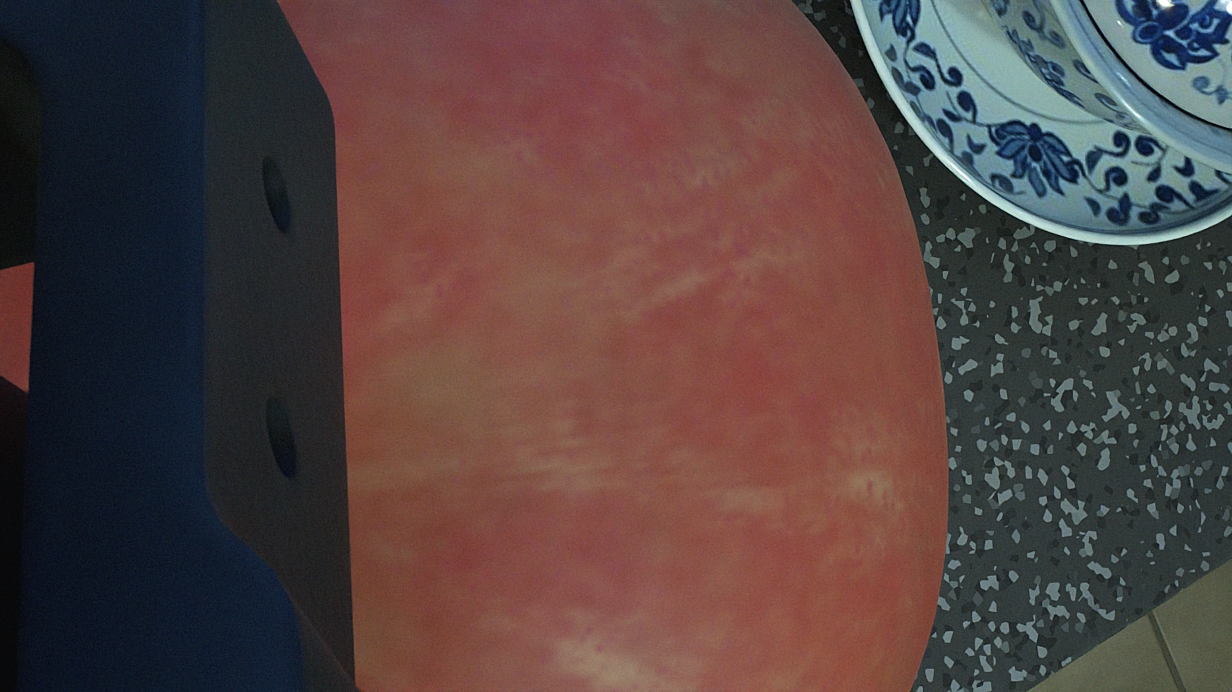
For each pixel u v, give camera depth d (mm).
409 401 134
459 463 135
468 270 134
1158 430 531
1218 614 1653
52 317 75
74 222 77
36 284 76
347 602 82
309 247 87
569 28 139
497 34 137
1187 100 456
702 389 138
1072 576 520
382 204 133
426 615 135
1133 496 527
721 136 142
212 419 73
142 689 68
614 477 136
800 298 143
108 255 76
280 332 81
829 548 142
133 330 74
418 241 134
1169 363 533
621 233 137
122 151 78
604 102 139
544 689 136
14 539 73
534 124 137
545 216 136
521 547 135
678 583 137
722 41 146
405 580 135
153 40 80
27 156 89
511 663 135
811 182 146
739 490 139
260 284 80
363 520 135
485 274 135
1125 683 1620
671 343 138
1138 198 511
